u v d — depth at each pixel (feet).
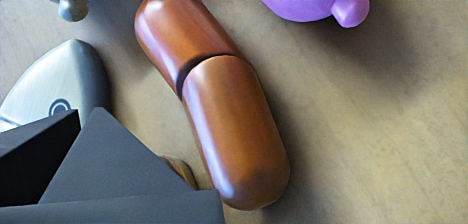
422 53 0.673
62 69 0.795
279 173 0.646
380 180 0.673
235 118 0.645
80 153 0.261
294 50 0.730
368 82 0.692
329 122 0.703
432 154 0.655
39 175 0.303
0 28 0.910
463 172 0.641
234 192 0.639
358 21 0.633
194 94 0.665
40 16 0.883
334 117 0.701
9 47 0.898
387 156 0.673
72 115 0.350
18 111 0.815
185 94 0.678
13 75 0.888
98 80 0.799
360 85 0.695
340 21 0.635
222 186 0.644
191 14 0.693
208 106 0.654
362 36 0.701
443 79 0.661
